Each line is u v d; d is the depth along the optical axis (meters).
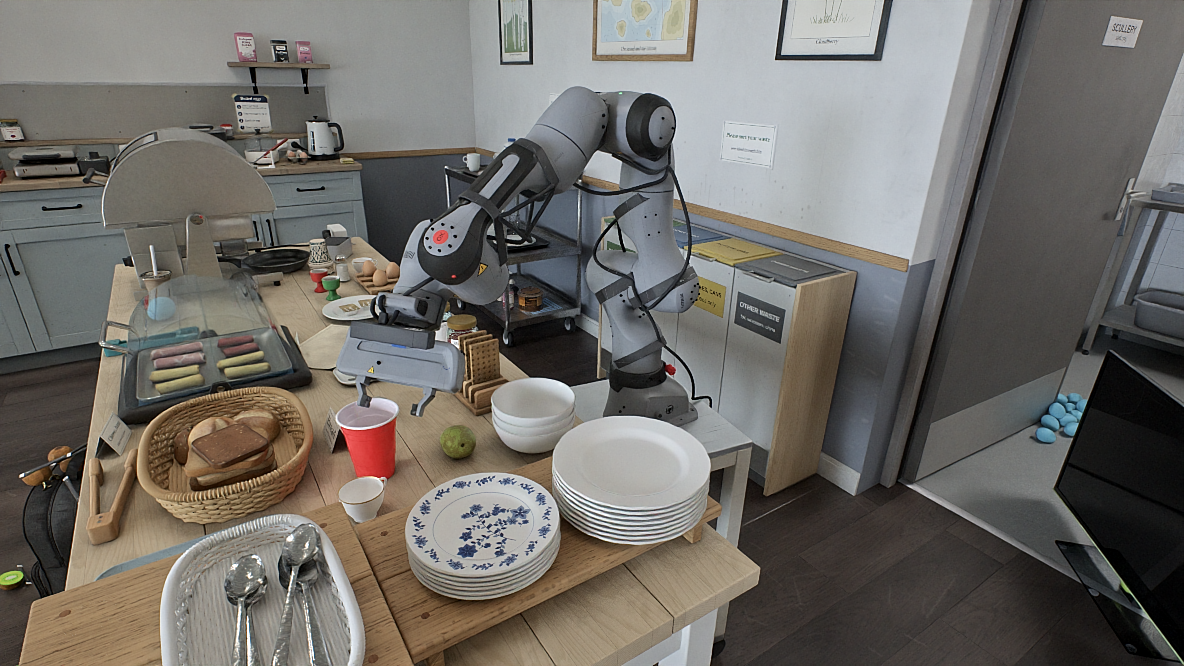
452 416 1.209
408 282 0.979
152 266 1.717
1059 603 1.808
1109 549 1.905
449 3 3.992
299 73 3.664
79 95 3.159
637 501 0.770
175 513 0.903
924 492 2.276
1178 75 3.003
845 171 2.028
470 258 0.891
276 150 3.437
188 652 0.587
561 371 3.136
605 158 3.134
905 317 2.004
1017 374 2.449
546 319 3.402
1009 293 2.170
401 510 0.854
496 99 4.006
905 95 1.816
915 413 2.227
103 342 1.153
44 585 1.606
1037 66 1.765
